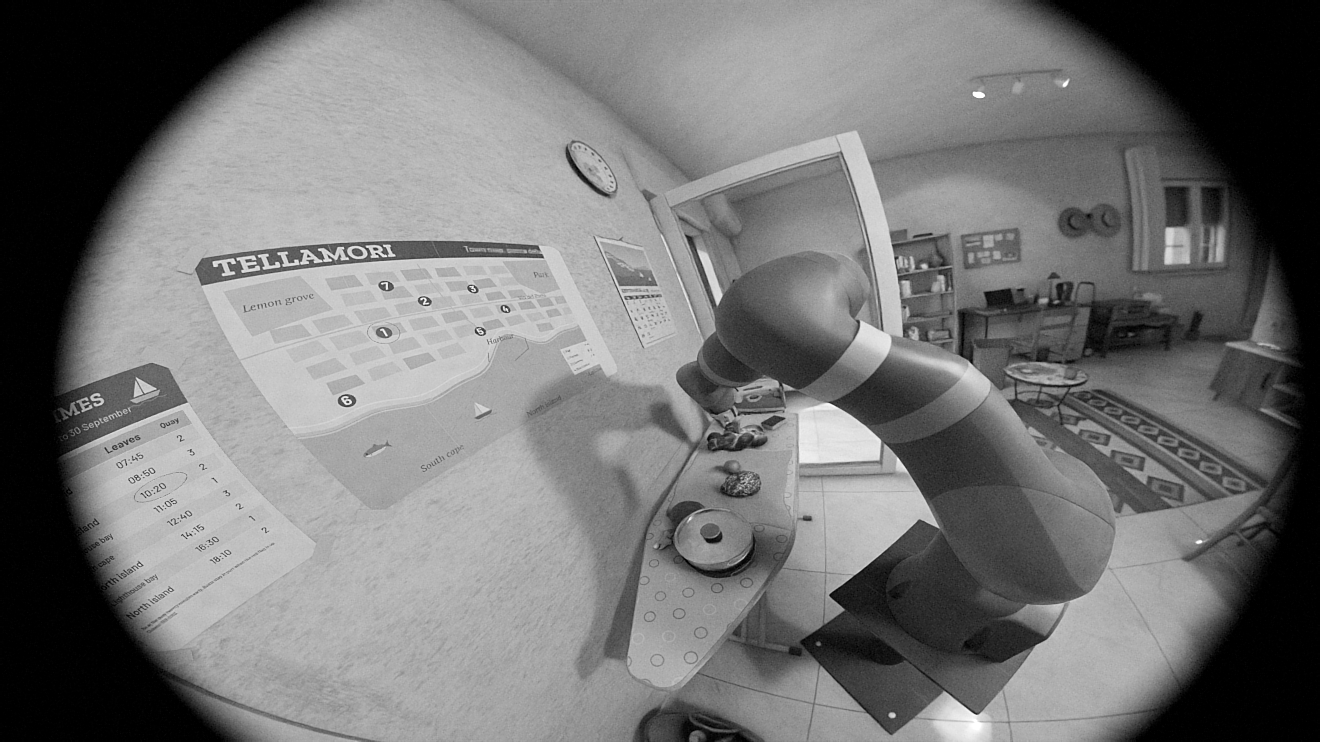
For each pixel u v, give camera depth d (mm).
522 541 401
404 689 168
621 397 709
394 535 249
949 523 199
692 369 606
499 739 209
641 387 799
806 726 441
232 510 117
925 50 441
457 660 242
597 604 498
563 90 569
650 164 1051
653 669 304
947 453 197
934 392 194
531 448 457
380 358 271
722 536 475
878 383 212
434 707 179
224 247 110
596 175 705
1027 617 182
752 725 483
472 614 291
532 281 497
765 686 607
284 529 153
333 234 208
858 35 429
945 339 2291
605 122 791
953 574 261
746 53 575
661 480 816
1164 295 1023
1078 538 113
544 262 526
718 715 538
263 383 161
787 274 228
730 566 431
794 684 589
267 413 163
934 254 1956
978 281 2016
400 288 291
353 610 177
